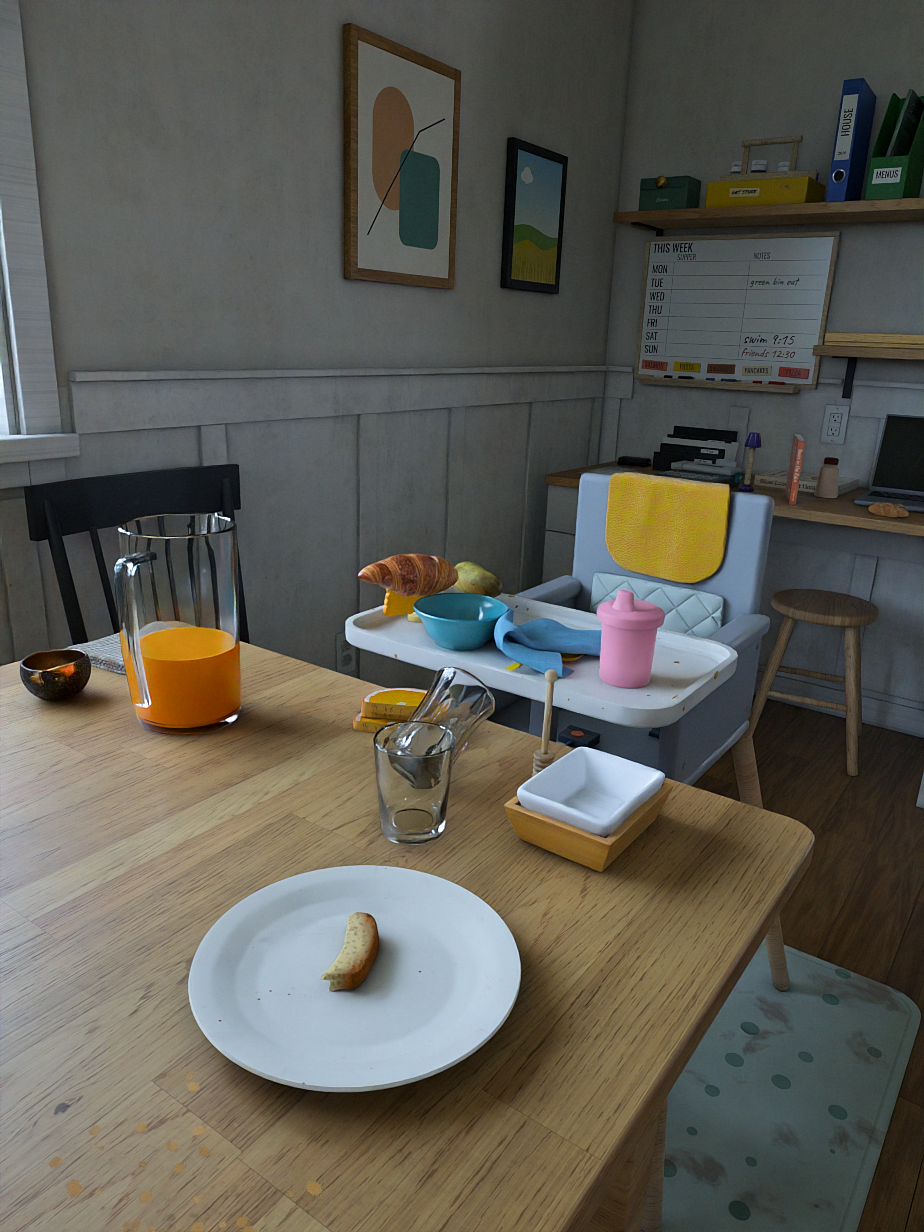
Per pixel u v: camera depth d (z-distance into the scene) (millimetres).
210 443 1805
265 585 2024
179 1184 437
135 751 876
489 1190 440
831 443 2766
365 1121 476
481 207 2382
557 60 2526
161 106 1579
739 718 1393
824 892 1983
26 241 1421
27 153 1395
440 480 2485
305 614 2152
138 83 1536
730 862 727
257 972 571
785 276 2720
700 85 2747
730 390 2907
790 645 2986
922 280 2527
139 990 563
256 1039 510
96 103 1484
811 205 2440
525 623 1244
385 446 2264
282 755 879
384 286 2140
